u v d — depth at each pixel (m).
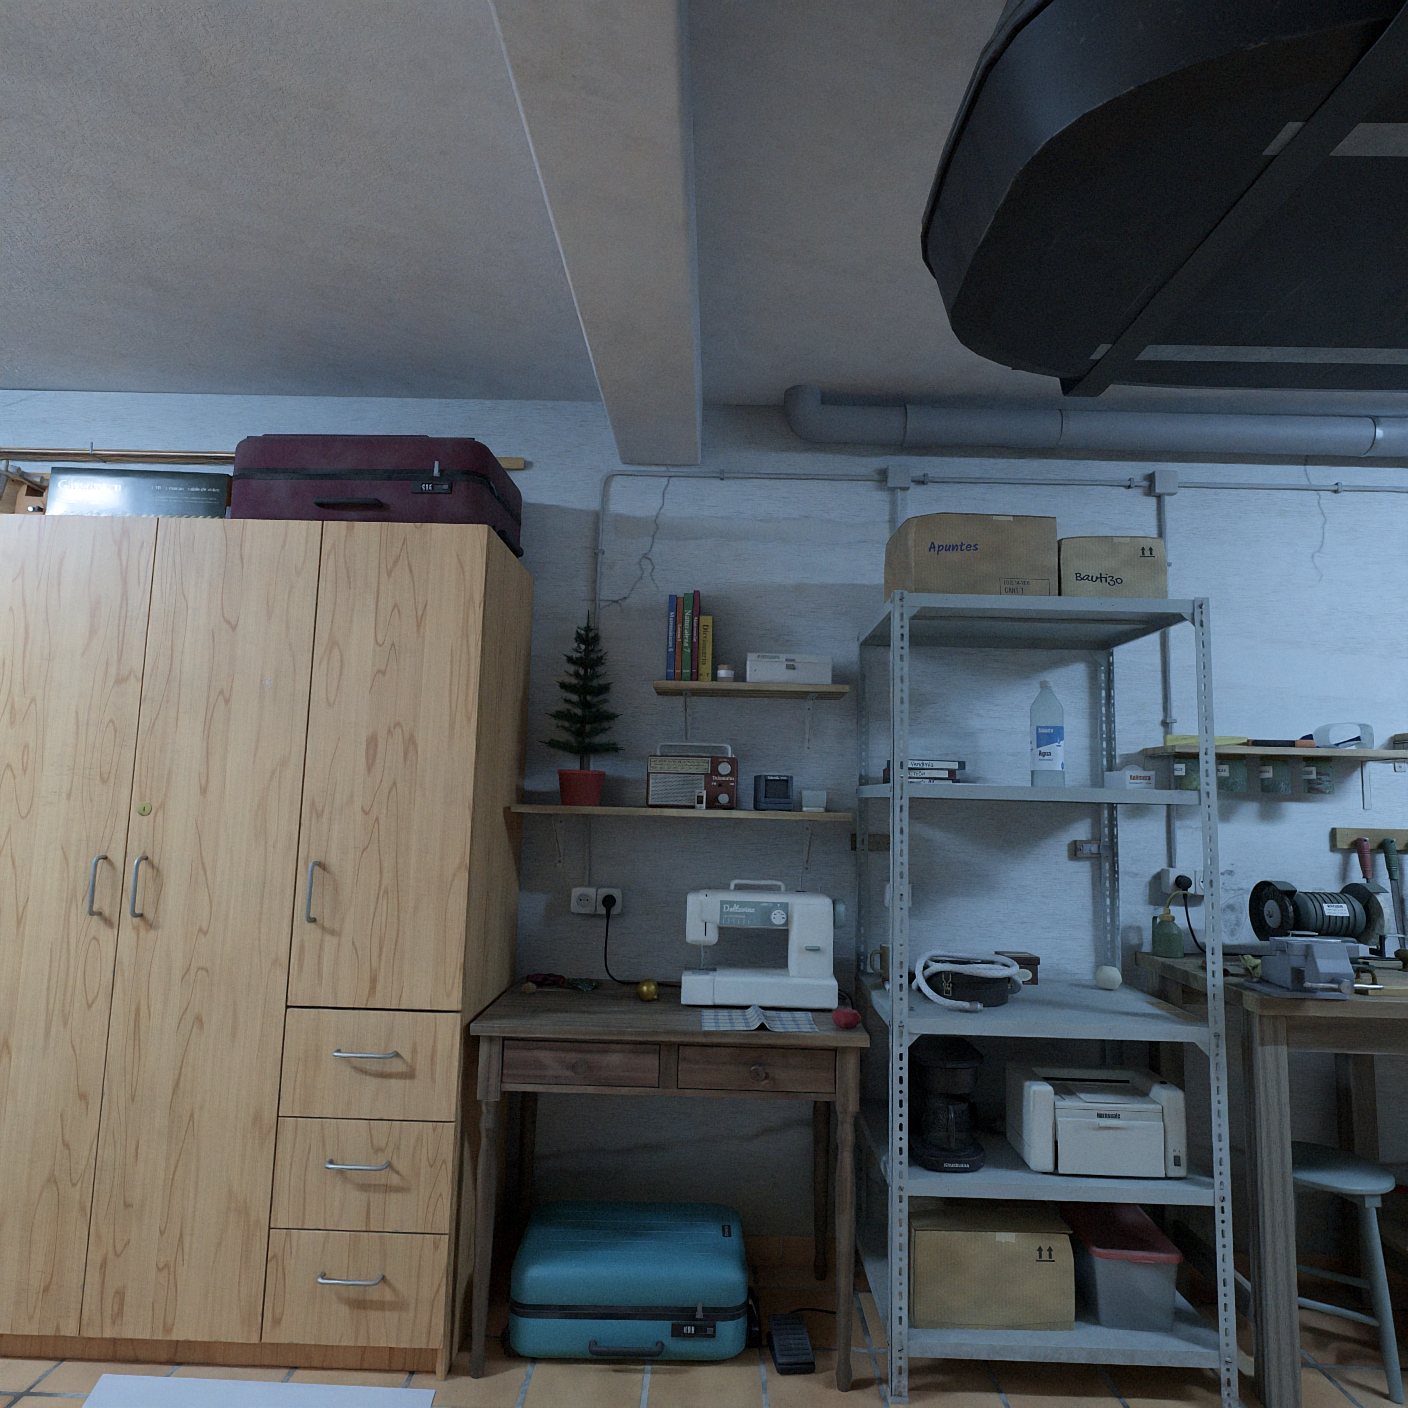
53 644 2.146
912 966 2.591
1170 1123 2.033
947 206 1.147
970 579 2.211
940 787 2.085
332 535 2.167
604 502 2.756
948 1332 1.987
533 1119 2.481
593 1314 2.035
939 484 2.749
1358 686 2.664
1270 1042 2.011
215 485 2.338
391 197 1.860
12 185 1.856
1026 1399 1.962
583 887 2.592
